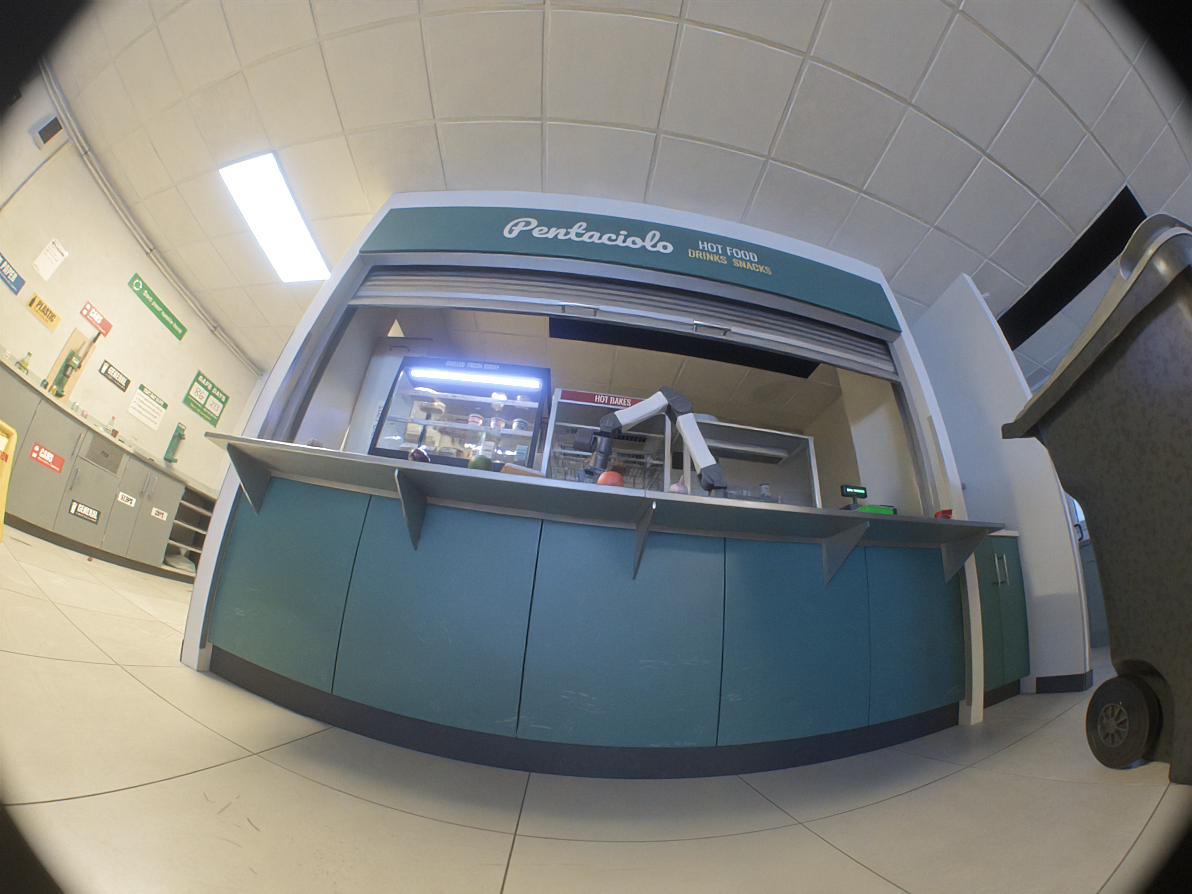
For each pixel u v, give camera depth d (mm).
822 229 1925
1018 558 1381
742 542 1261
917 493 1630
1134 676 290
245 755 517
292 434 1390
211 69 809
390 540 1150
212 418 3087
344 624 1020
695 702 1038
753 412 3932
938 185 1407
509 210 1832
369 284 1691
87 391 1458
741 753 1002
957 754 751
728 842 568
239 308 2750
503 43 1147
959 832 368
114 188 1133
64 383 1197
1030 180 1081
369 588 1079
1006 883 169
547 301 1706
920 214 1618
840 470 3364
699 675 1074
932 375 2235
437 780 761
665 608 1153
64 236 838
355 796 561
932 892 242
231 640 918
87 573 1001
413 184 1867
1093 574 1493
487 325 3081
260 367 3721
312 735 782
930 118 1095
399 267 1792
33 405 791
